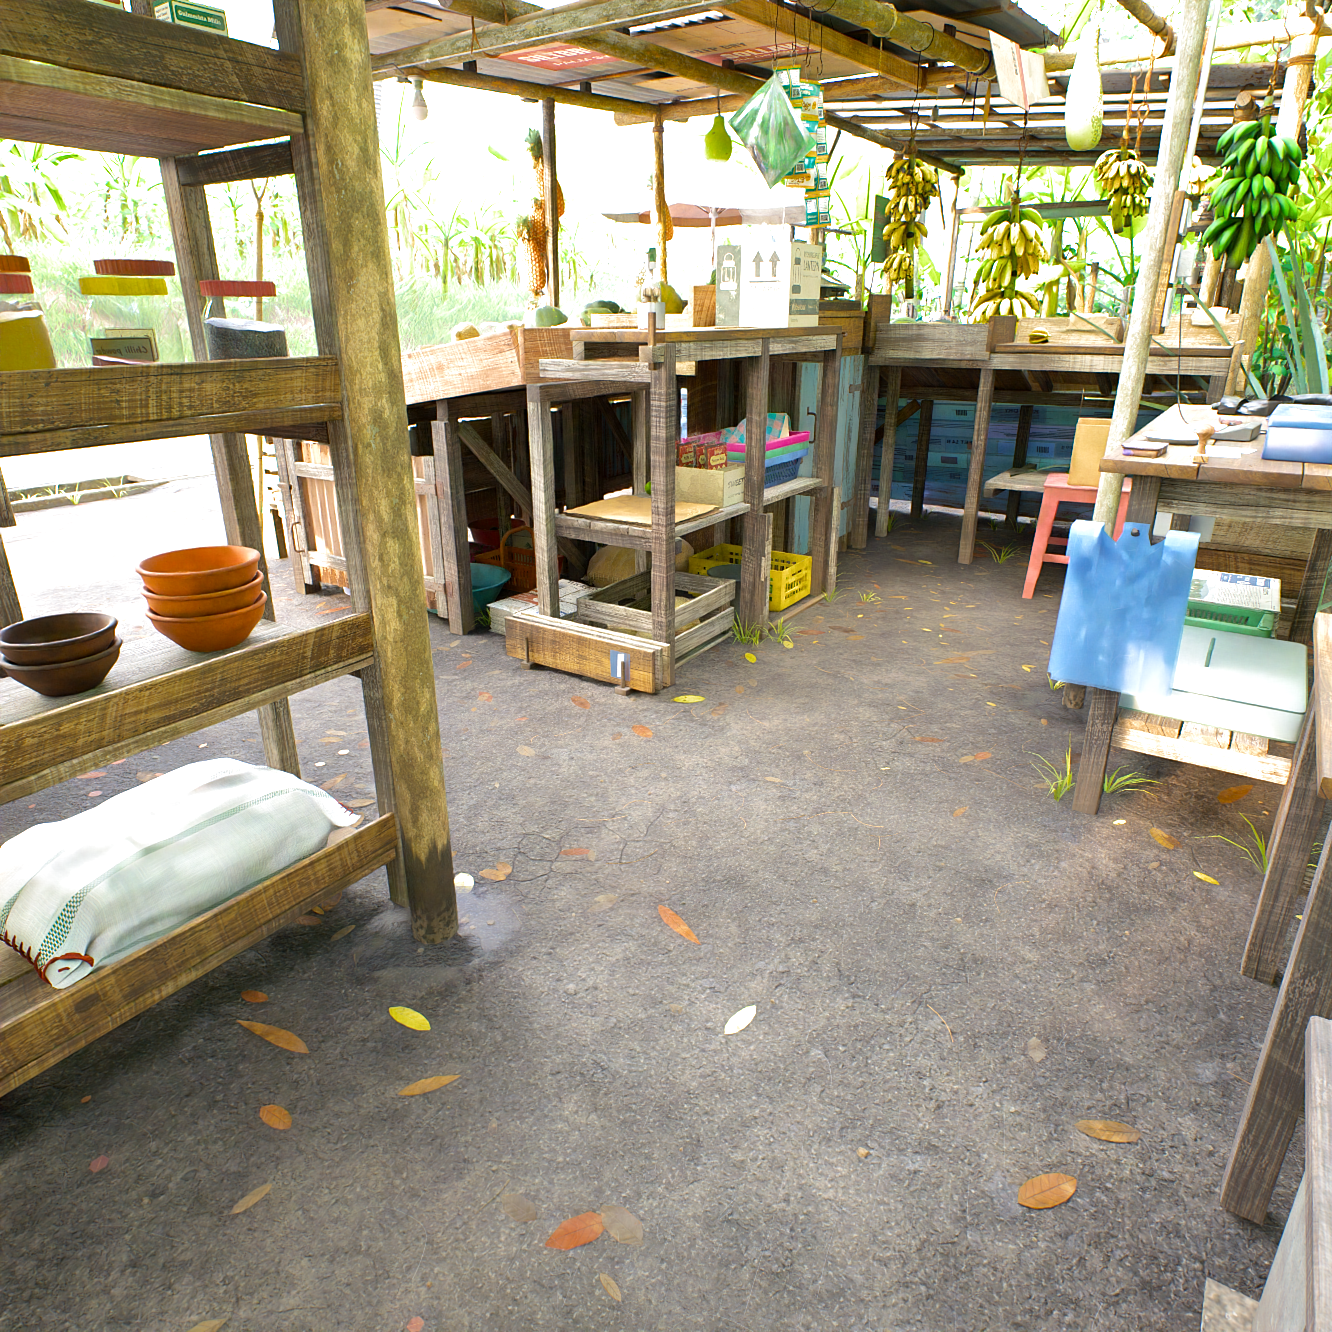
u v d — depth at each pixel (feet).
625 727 7.934
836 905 5.555
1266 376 27.981
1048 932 5.311
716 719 8.086
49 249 43.287
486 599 10.895
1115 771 6.627
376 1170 3.848
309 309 50.609
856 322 12.276
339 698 8.540
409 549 4.409
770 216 29.508
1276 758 5.839
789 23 10.431
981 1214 3.656
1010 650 9.714
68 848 4.388
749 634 9.910
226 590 4.726
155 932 4.285
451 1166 3.865
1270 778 5.859
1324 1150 2.404
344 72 3.660
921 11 10.940
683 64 12.267
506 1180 3.802
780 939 5.256
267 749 5.895
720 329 8.427
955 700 8.471
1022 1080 4.291
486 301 63.793
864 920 5.418
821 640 10.019
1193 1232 3.584
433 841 4.972
